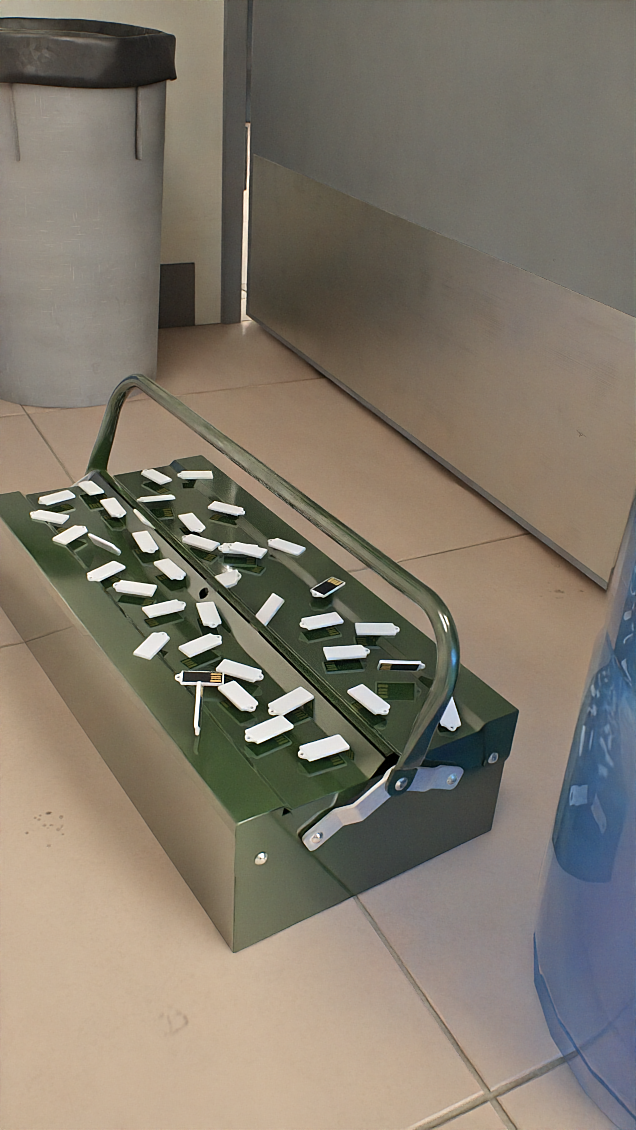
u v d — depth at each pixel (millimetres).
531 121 928
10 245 1171
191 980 568
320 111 1293
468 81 1003
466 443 1115
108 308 1237
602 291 882
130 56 1096
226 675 652
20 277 1190
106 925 597
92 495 864
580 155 878
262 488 1118
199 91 1452
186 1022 545
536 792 718
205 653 672
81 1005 550
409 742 561
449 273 1089
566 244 913
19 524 797
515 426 1028
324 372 1411
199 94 1453
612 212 854
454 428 1132
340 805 575
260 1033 542
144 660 651
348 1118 504
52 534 788
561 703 811
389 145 1157
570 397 943
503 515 1096
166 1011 550
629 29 803
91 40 1065
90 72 1080
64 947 582
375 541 1027
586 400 923
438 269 1107
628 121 821
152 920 602
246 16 1422
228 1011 552
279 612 716
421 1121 505
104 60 1080
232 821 534
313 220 1361
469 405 1097
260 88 1444
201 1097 509
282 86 1379
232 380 1408
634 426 872
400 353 1211
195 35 1413
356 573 969
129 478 889
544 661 860
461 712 629
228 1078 519
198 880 605
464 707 629
